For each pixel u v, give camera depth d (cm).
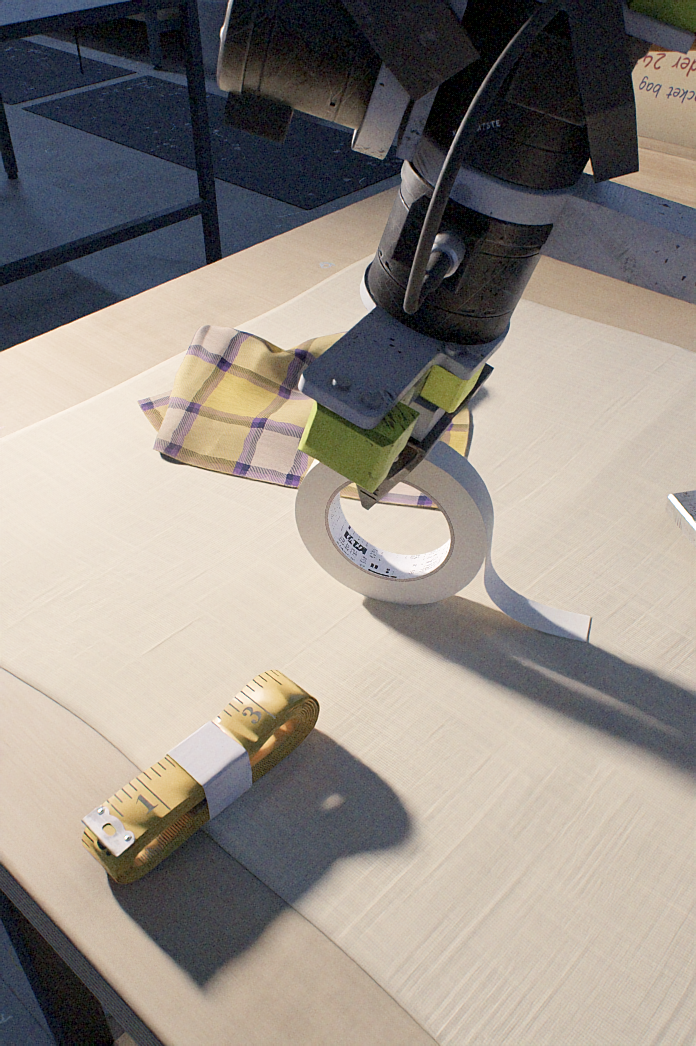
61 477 52.7
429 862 34.6
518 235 31.1
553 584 45.8
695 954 31.9
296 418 53.8
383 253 33.8
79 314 261.9
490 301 33.0
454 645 42.8
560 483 51.9
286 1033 30.1
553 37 26.0
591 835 35.4
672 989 31.1
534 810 36.2
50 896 33.8
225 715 36.9
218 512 50.2
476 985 31.2
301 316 67.0
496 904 33.3
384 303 34.1
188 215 265.1
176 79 438.9
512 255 31.8
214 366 57.5
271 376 57.2
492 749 38.4
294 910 33.3
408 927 32.7
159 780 34.8
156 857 34.4
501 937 32.4
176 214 262.1
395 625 43.8
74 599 45.3
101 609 44.7
